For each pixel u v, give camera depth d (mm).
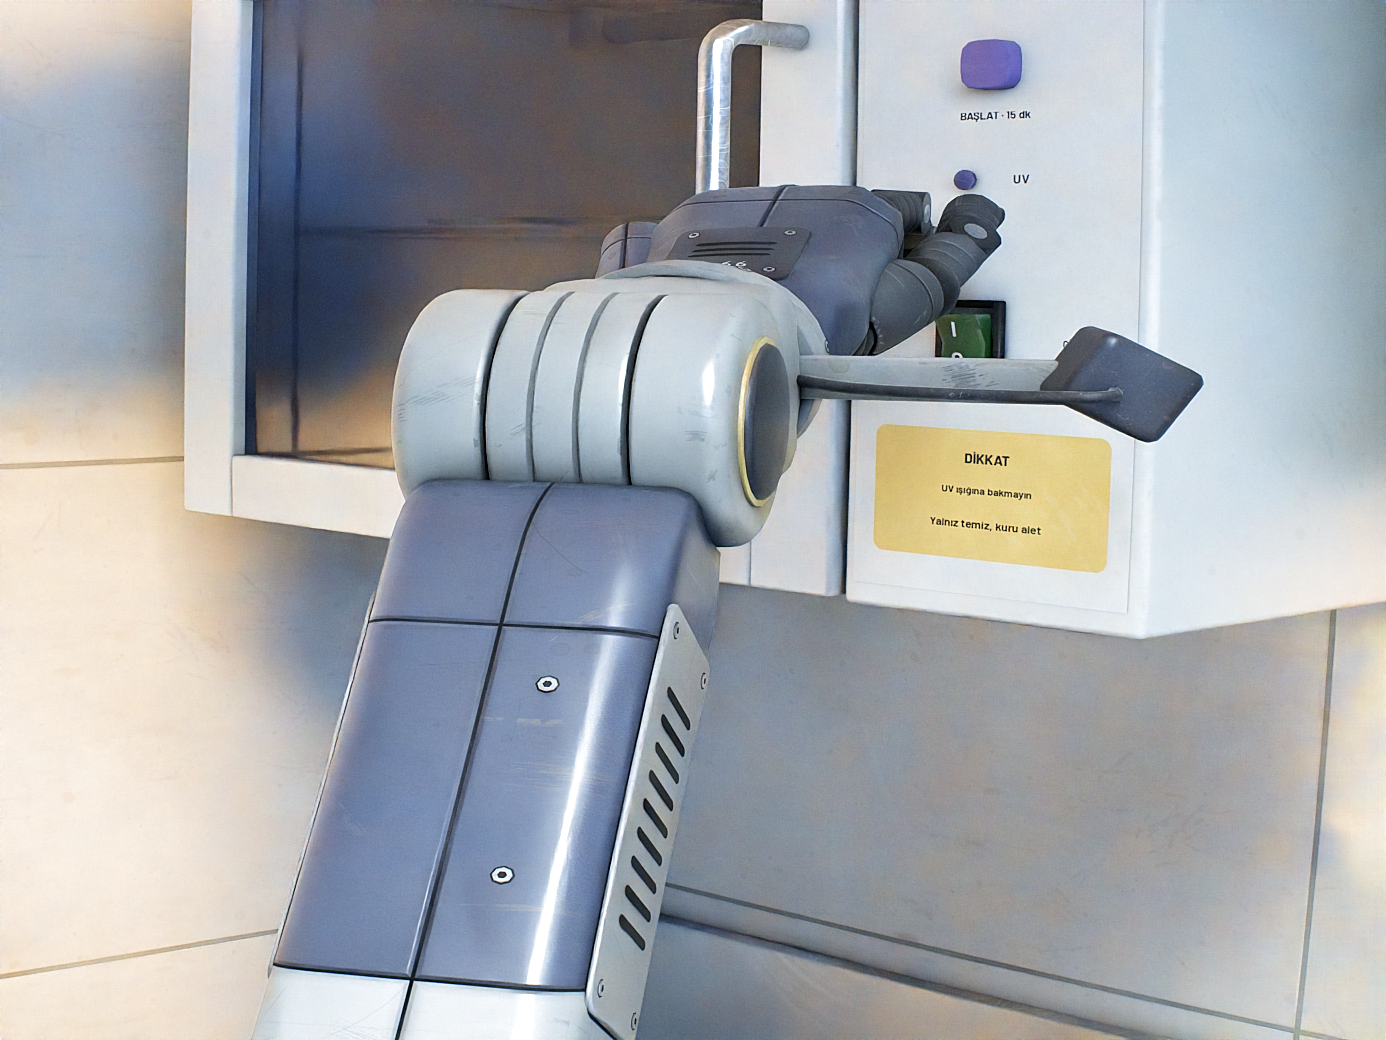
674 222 686
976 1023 1195
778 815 1306
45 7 1134
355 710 471
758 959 1298
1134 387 544
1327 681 1071
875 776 1257
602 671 466
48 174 1143
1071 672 1169
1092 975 1163
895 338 669
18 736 1152
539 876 441
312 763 1261
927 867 1235
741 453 507
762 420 513
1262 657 1094
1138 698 1142
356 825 454
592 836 448
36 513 1151
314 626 1257
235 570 1224
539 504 495
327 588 1261
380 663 475
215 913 1228
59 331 1153
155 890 1205
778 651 1302
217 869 1228
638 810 461
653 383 500
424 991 431
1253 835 1099
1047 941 1182
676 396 498
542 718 462
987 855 1208
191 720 1213
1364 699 1057
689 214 687
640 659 470
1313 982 1076
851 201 684
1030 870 1189
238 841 1235
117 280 1171
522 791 453
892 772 1249
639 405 499
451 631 476
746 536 521
